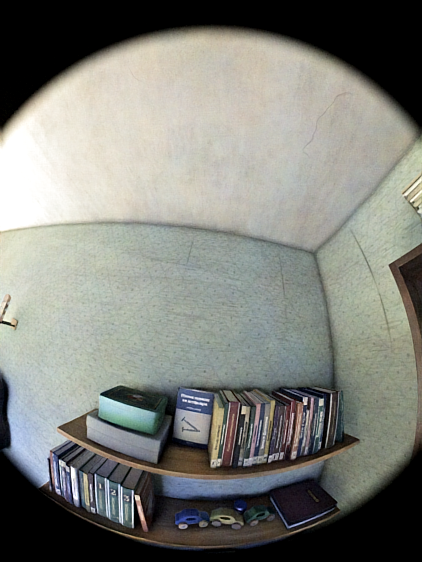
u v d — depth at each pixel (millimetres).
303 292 689
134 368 472
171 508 187
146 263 672
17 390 286
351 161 298
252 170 460
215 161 446
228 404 313
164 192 594
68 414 330
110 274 628
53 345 441
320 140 283
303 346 567
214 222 751
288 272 734
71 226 757
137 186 559
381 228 349
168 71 150
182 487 271
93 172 456
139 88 186
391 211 290
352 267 518
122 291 598
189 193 596
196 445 314
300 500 174
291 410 312
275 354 546
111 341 502
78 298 555
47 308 505
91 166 426
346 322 519
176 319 573
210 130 336
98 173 467
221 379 490
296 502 170
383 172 262
